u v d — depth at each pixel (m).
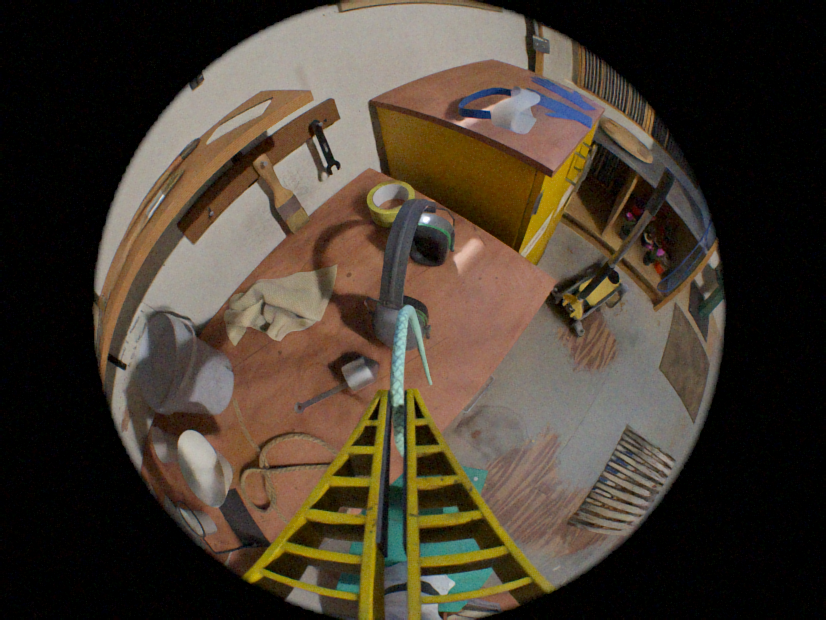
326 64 0.374
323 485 0.061
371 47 0.398
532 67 0.850
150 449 0.442
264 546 0.353
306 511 0.052
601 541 0.784
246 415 0.481
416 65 0.526
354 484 0.062
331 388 0.489
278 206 0.516
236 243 0.534
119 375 0.328
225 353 0.537
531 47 0.696
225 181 0.392
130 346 0.354
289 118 0.428
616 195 1.525
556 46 0.665
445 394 0.467
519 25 0.503
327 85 0.424
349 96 0.488
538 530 0.970
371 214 0.602
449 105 0.478
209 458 0.299
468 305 0.522
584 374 1.266
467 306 0.521
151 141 0.183
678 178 0.793
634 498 0.861
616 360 1.260
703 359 1.062
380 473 0.067
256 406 0.487
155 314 0.409
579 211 1.485
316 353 0.517
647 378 1.178
